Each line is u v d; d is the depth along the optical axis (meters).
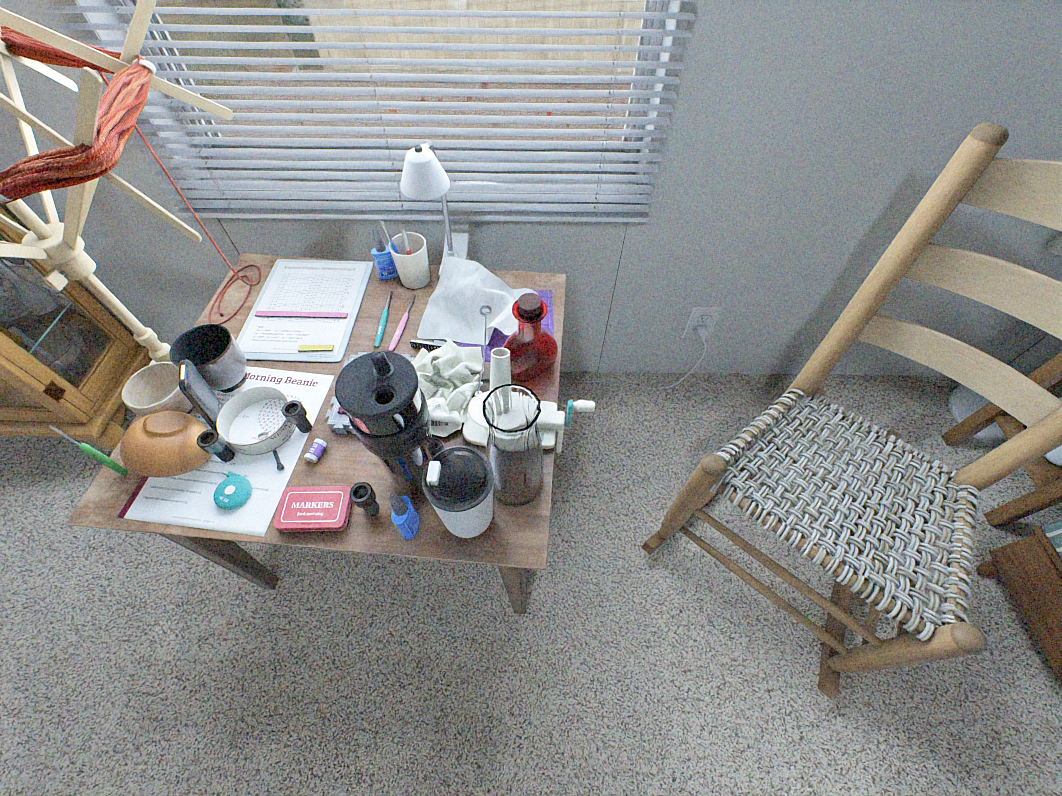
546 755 0.949
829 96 0.833
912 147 0.905
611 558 1.167
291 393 0.801
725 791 0.921
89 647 1.056
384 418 0.510
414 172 0.701
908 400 1.434
